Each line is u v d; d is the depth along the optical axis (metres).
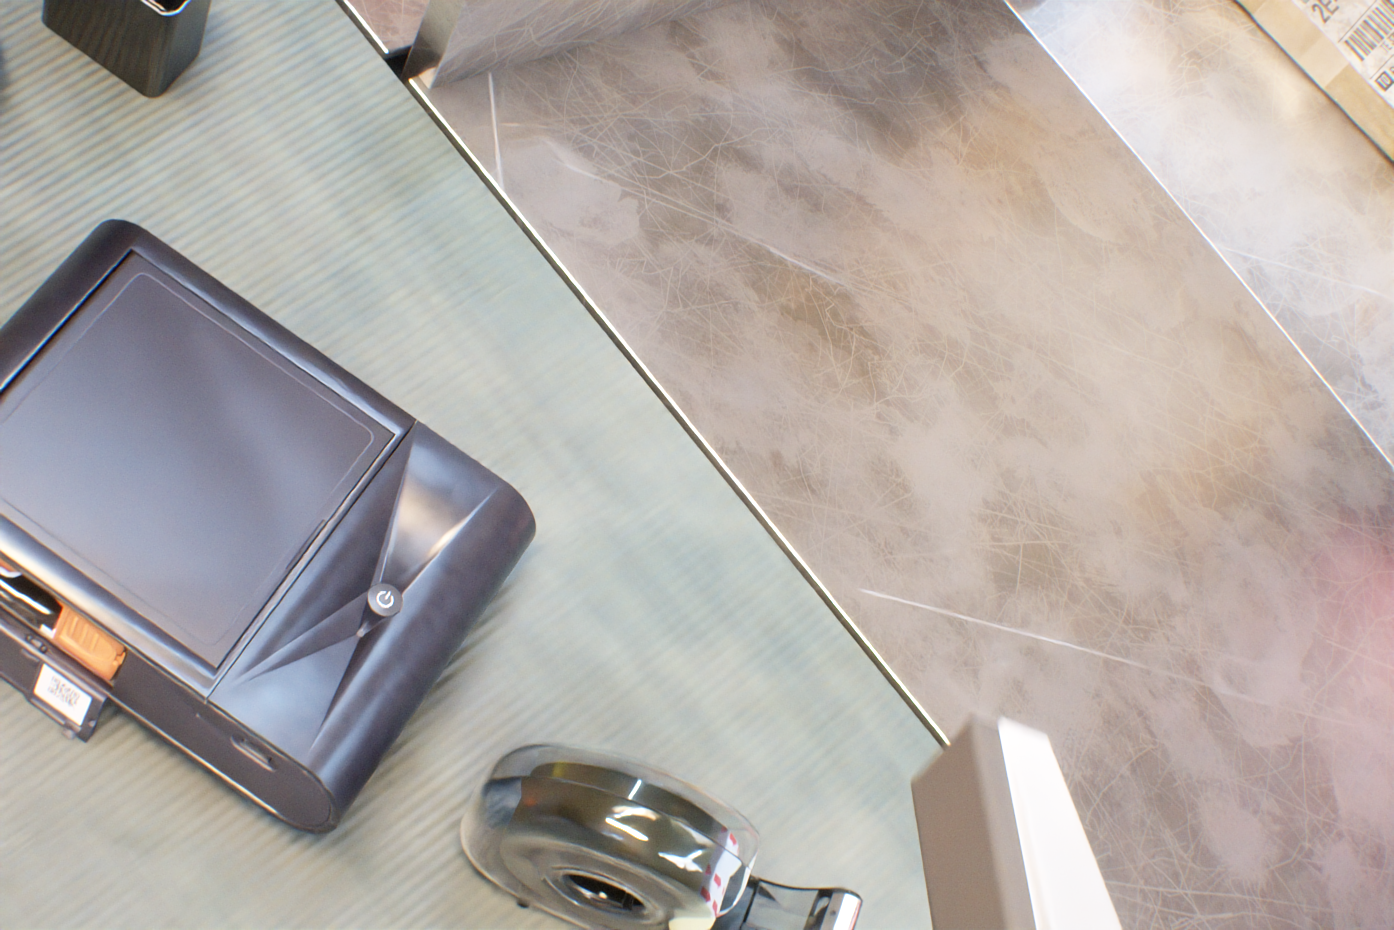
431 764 0.627
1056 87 0.987
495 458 0.664
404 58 0.753
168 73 0.664
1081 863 0.124
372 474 0.614
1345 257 1.013
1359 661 0.863
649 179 0.754
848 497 0.720
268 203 0.671
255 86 0.683
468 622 0.612
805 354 0.750
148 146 0.666
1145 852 0.709
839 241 0.803
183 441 0.596
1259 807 0.763
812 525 0.700
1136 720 0.747
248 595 0.582
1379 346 1.001
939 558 0.731
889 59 0.906
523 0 0.698
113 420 0.591
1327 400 0.977
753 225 0.776
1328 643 0.856
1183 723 0.763
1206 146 1.011
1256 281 0.993
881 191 0.841
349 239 0.674
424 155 0.691
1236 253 0.995
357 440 0.617
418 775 0.625
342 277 0.670
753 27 0.854
